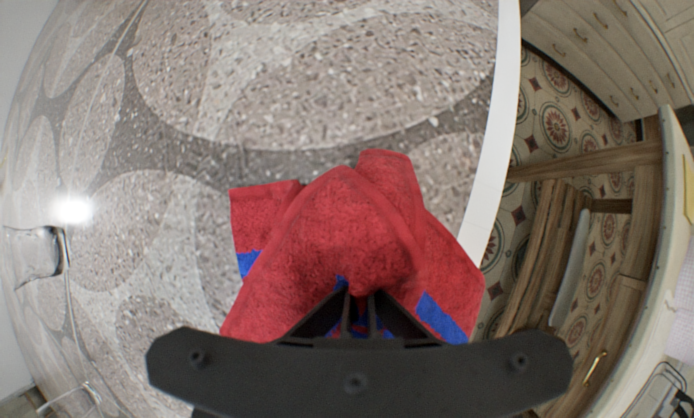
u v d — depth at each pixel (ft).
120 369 0.556
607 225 3.227
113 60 0.528
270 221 0.512
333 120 0.537
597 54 1.952
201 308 0.547
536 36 2.544
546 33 2.347
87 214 0.541
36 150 0.533
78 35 0.519
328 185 0.390
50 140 0.533
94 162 0.538
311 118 0.537
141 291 0.547
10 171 0.533
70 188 0.539
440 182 0.541
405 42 0.533
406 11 0.530
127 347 0.552
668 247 0.522
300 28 0.531
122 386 0.558
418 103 0.537
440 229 0.523
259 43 0.532
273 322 0.450
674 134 0.480
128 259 0.545
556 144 3.193
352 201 0.358
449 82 0.535
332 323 0.362
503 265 3.235
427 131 0.538
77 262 0.546
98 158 0.537
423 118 0.537
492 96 0.545
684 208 0.487
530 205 3.216
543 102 3.176
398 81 0.535
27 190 0.538
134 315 0.549
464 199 0.542
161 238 0.543
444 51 0.533
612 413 0.523
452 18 0.530
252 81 0.535
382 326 0.414
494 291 3.244
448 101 0.536
